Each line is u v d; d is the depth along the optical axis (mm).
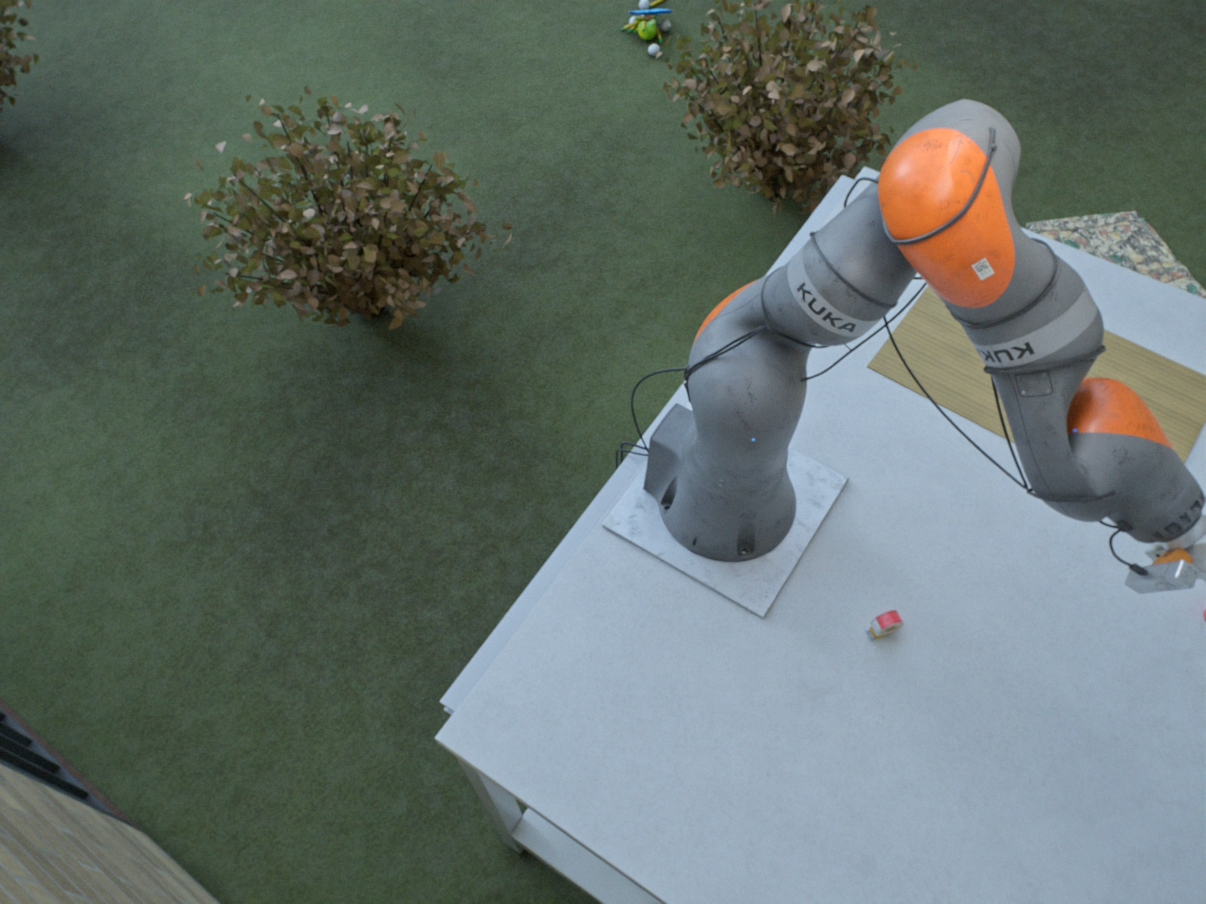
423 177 2687
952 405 1790
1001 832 1380
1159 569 1133
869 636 1546
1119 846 1365
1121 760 1430
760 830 1391
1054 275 1033
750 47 3107
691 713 1489
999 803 1402
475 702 1509
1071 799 1402
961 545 1634
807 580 1607
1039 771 1425
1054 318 1047
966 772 1428
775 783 1427
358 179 2598
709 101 2992
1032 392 1093
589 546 1654
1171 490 1115
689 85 2933
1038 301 1038
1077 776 1420
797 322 1204
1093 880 1342
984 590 1587
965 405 1789
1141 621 1549
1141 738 1447
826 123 3096
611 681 1521
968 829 1384
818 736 1464
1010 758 1437
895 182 1003
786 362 1310
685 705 1496
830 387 1826
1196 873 1343
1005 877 1347
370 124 2990
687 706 1495
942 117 1024
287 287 2596
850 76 2862
